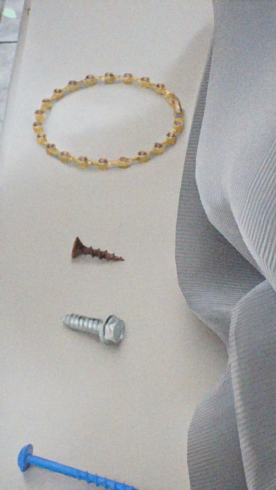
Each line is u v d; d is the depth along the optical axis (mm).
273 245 315
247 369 370
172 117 547
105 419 428
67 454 418
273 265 317
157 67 574
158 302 467
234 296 428
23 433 426
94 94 562
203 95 489
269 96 349
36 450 420
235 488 397
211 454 408
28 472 414
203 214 455
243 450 366
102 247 490
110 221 500
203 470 405
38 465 410
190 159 471
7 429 427
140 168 523
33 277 480
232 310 380
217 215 392
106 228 498
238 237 392
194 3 611
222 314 416
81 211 506
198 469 406
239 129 358
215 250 445
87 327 453
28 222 502
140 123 545
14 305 469
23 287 476
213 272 438
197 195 460
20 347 454
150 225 498
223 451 407
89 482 407
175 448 418
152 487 407
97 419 428
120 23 602
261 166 316
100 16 607
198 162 414
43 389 439
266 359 368
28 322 463
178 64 575
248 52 445
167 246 488
